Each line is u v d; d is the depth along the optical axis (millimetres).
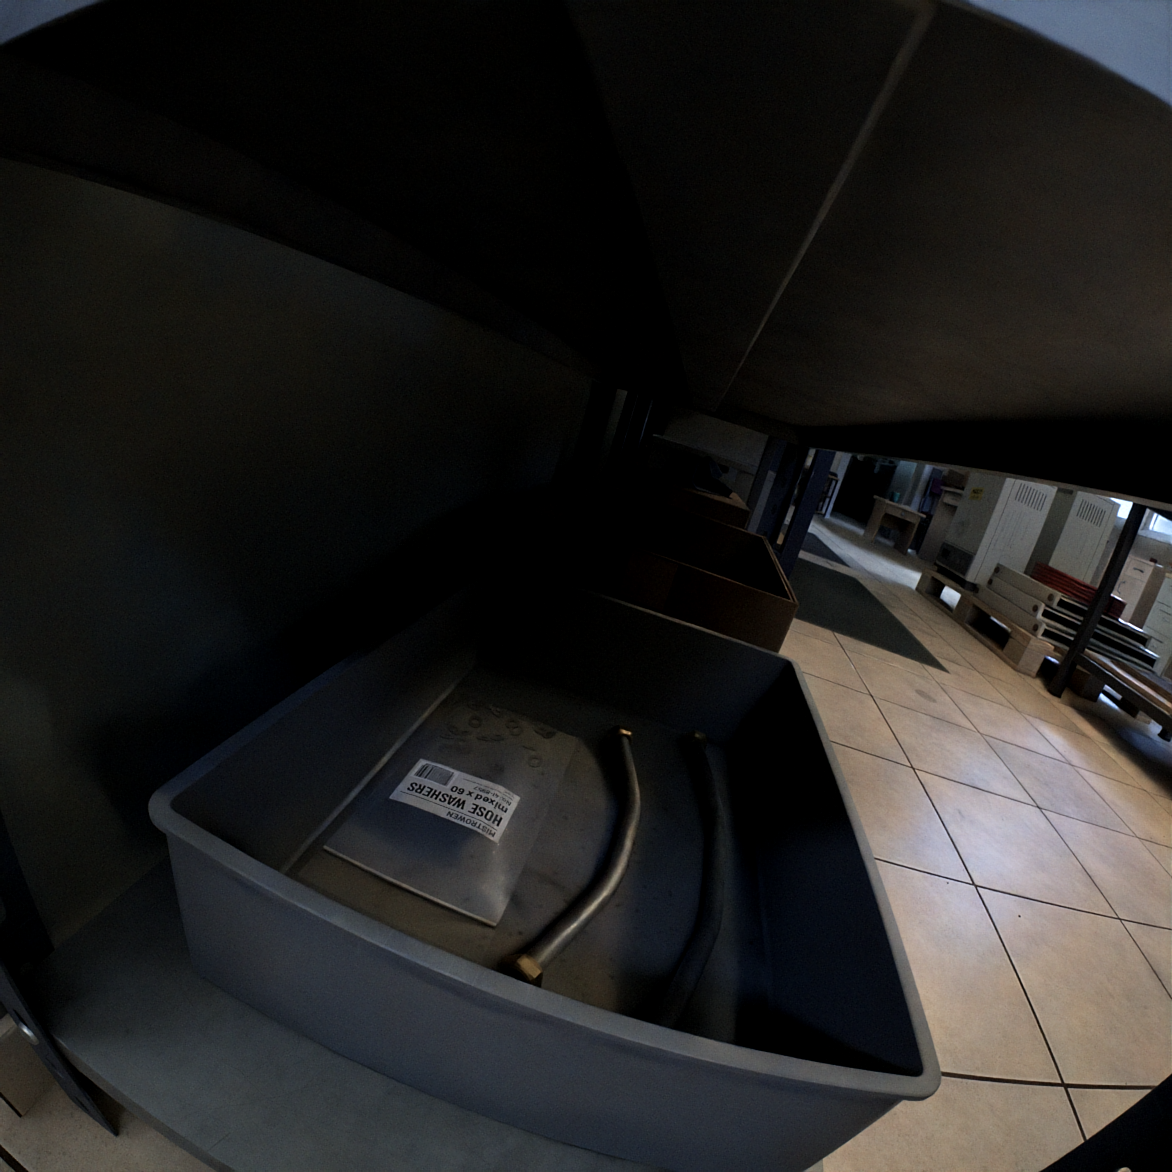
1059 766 1056
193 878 177
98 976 183
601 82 64
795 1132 154
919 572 3882
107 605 214
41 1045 155
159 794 174
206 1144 141
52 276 139
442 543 594
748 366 431
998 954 489
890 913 215
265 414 277
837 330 230
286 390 286
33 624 177
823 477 1348
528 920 294
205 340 219
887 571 3296
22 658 175
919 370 239
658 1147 171
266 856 256
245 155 167
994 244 98
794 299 208
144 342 188
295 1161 148
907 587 2918
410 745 413
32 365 145
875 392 340
